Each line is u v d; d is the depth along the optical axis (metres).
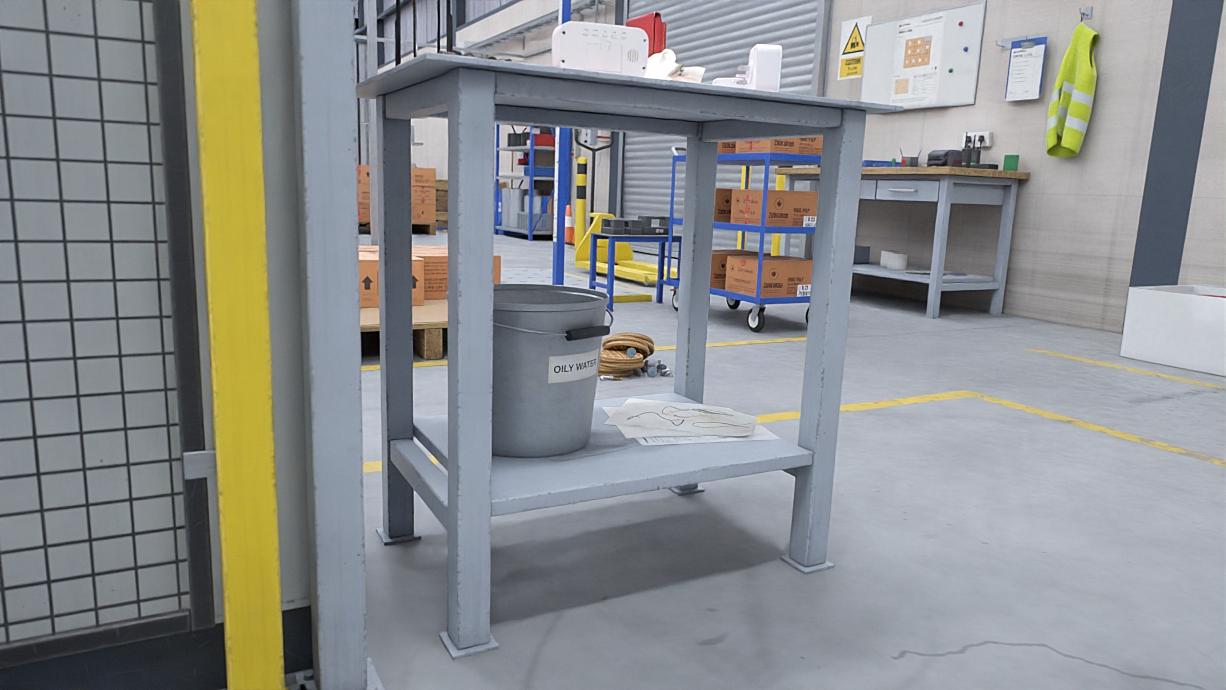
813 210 4.069
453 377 1.128
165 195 0.855
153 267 0.952
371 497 1.764
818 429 1.444
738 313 4.696
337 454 1.006
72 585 0.971
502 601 1.344
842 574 1.486
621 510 1.744
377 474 1.903
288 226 1.012
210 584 0.945
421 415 2.399
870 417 2.563
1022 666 1.212
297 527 1.084
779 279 4.048
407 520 1.558
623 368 2.946
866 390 2.923
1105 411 2.751
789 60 6.617
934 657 1.227
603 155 9.585
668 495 1.840
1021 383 3.134
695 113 1.221
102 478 0.966
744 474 1.388
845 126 1.349
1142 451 2.312
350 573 1.041
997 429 2.481
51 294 0.910
